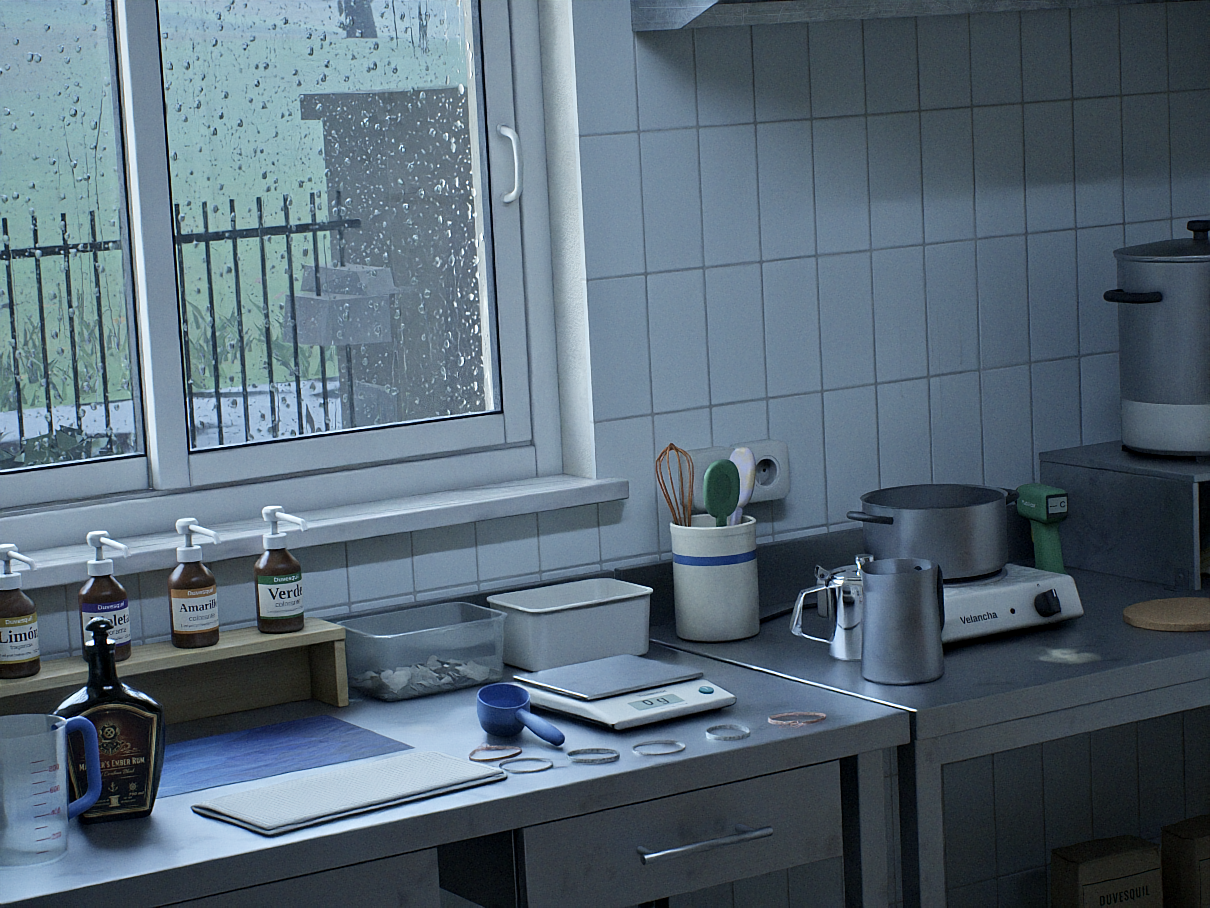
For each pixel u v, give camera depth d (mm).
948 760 3734
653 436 4219
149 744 3309
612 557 4201
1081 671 3807
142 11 3837
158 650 3718
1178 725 4823
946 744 3729
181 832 3255
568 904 3409
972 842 4611
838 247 4363
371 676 3893
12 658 3586
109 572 3657
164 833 3254
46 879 3098
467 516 4020
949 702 3676
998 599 4025
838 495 4406
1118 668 3818
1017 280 4552
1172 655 3872
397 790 3343
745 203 4266
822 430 4379
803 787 3576
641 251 4178
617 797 3417
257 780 3466
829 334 4369
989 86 4487
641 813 3452
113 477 3912
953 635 3970
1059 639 4004
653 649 4073
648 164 4171
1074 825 4722
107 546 3820
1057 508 4318
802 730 3571
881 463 4444
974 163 4485
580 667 3802
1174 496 4294
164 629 3839
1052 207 4576
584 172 4115
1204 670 3899
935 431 4494
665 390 4222
